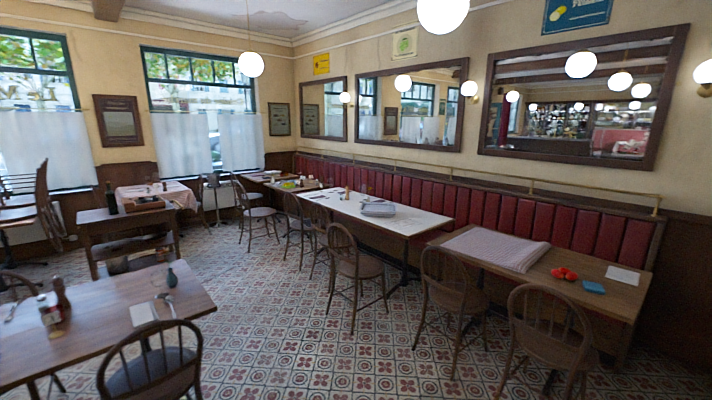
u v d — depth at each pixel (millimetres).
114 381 1427
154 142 4214
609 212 2275
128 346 2271
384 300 2642
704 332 2091
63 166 3661
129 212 2904
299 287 3079
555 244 2586
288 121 5530
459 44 3071
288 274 3332
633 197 2257
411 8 3397
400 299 2887
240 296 2916
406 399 1860
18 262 3558
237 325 2509
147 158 4256
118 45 3824
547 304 2334
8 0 3187
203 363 2120
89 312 1467
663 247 2178
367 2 3581
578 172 2489
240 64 3493
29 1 3281
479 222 3081
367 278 2395
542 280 1790
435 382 1981
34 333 1323
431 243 2310
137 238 3093
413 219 2857
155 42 4062
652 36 2027
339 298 2896
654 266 2230
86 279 3199
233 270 3410
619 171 2294
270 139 5400
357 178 4404
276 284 3131
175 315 1443
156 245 3050
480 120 2997
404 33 3541
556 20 2434
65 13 3472
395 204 3073
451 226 3339
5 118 3284
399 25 3576
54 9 3411
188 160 4569
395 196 3894
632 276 1842
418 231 2553
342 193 3789
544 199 2594
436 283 2010
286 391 1908
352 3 3616
